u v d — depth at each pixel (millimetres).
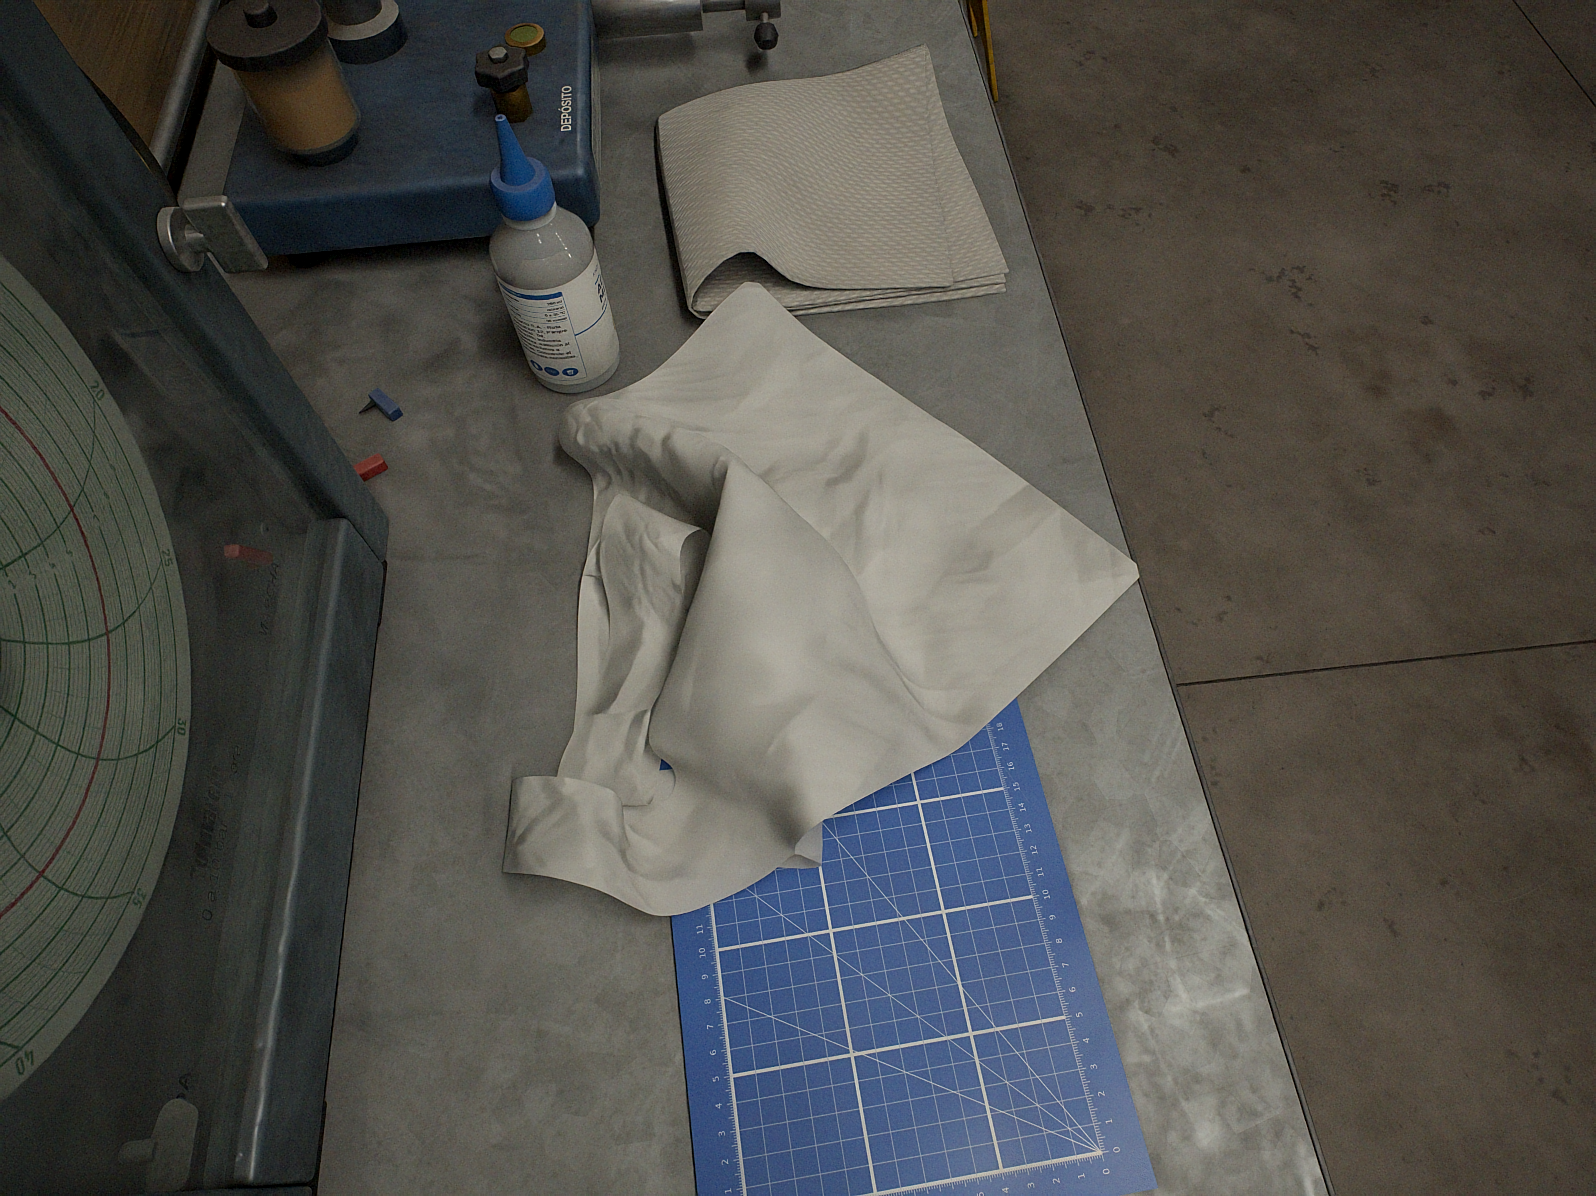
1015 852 448
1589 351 1696
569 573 528
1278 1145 393
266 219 596
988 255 625
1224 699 1408
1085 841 453
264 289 636
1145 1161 389
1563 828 1308
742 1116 400
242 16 541
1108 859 449
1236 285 1791
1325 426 1634
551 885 450
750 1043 413
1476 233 1838
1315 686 1414
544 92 626
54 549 344
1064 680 492
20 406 334
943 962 426
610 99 720
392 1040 420
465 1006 426
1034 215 1891
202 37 706
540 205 489
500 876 452
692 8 694
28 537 332
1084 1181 386
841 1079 406
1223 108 2028
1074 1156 390
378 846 460
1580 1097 1158
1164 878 444
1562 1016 1200
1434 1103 1159
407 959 436
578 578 527
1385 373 1684
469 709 492
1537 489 1564
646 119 708
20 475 331
